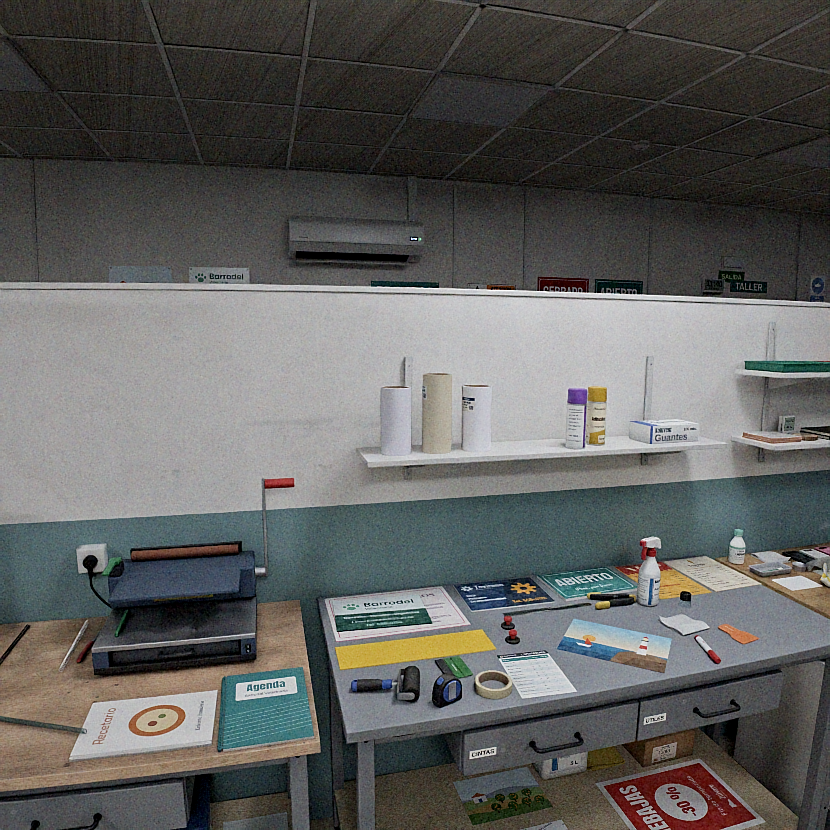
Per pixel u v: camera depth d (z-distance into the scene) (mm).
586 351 2181
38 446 1763
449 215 4705
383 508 2064
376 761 2187
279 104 3097
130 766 1202
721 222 5342
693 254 5309
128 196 4111
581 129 3435
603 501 2282
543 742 1497
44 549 1804
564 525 2253
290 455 1960
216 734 1315
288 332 1907
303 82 2807
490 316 2070
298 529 1999
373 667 1606
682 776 2126
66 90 2811
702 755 2240
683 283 5320
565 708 1515
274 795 2046
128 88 2819
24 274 4006
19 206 3942
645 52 2441
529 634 1789
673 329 2262
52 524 1801
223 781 2048
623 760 2201
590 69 2627
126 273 4170
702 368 2319
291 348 1916
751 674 1667
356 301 1948
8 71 2532
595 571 2245
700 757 2229
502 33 2316
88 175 4027
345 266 4556
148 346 1807
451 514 2130
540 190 4867
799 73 2560
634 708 1557
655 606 1968
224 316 1852
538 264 4946
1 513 1759
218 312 1846
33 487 1773
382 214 4574
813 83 2655
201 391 1863
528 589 2099
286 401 1934
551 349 2144
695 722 1620
